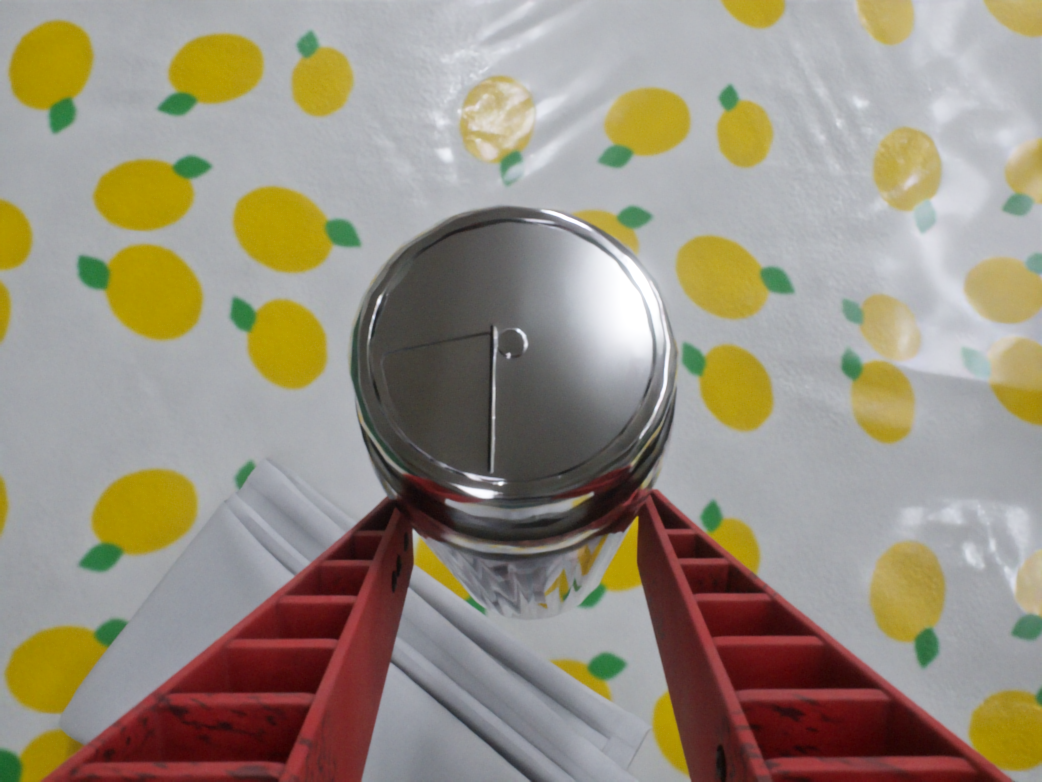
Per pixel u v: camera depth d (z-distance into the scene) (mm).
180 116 395
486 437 124
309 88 404
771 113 426
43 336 372
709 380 399
